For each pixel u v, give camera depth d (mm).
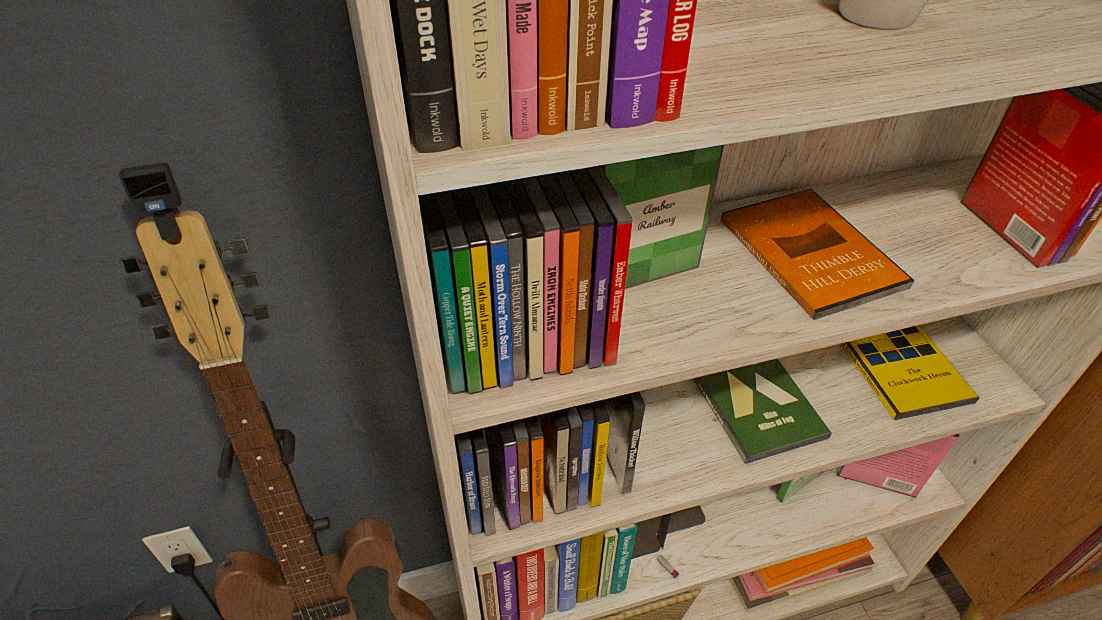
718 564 1188
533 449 808
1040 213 831
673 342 766
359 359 983
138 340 856
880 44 630
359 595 1077
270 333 907
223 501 1111
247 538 1196
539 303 652
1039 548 1216
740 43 630
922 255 867
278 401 994
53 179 696
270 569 1029
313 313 904
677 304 806
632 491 961
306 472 1120
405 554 1379
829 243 860
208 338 771
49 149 676
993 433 1177
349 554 1026
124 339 849
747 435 1008
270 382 965
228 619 1029
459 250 584
